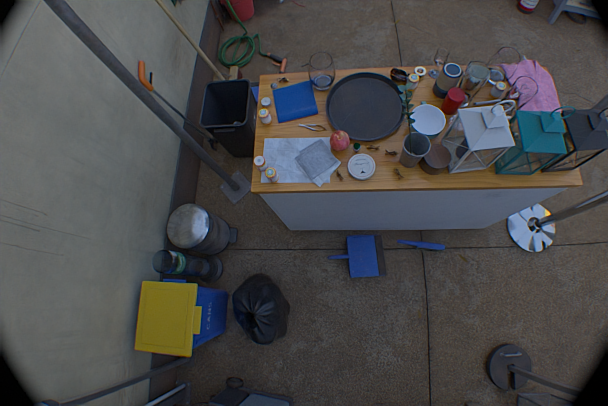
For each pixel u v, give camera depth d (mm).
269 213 1956
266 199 1195
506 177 972
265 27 2484
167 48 1721
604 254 1601
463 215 1395
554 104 1031
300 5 2514
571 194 1748
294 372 1640
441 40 2233
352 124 1098
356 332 1670
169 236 1598
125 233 1358
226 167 2102
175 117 1827
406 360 1590
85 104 1119
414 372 1564
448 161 950
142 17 1464
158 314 1316
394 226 1660
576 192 1747
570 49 2084
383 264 1768
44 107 928
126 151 1377
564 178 943
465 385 1506
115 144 1301
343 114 1116
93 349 1105
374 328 1665
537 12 2233
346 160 1061
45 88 927
